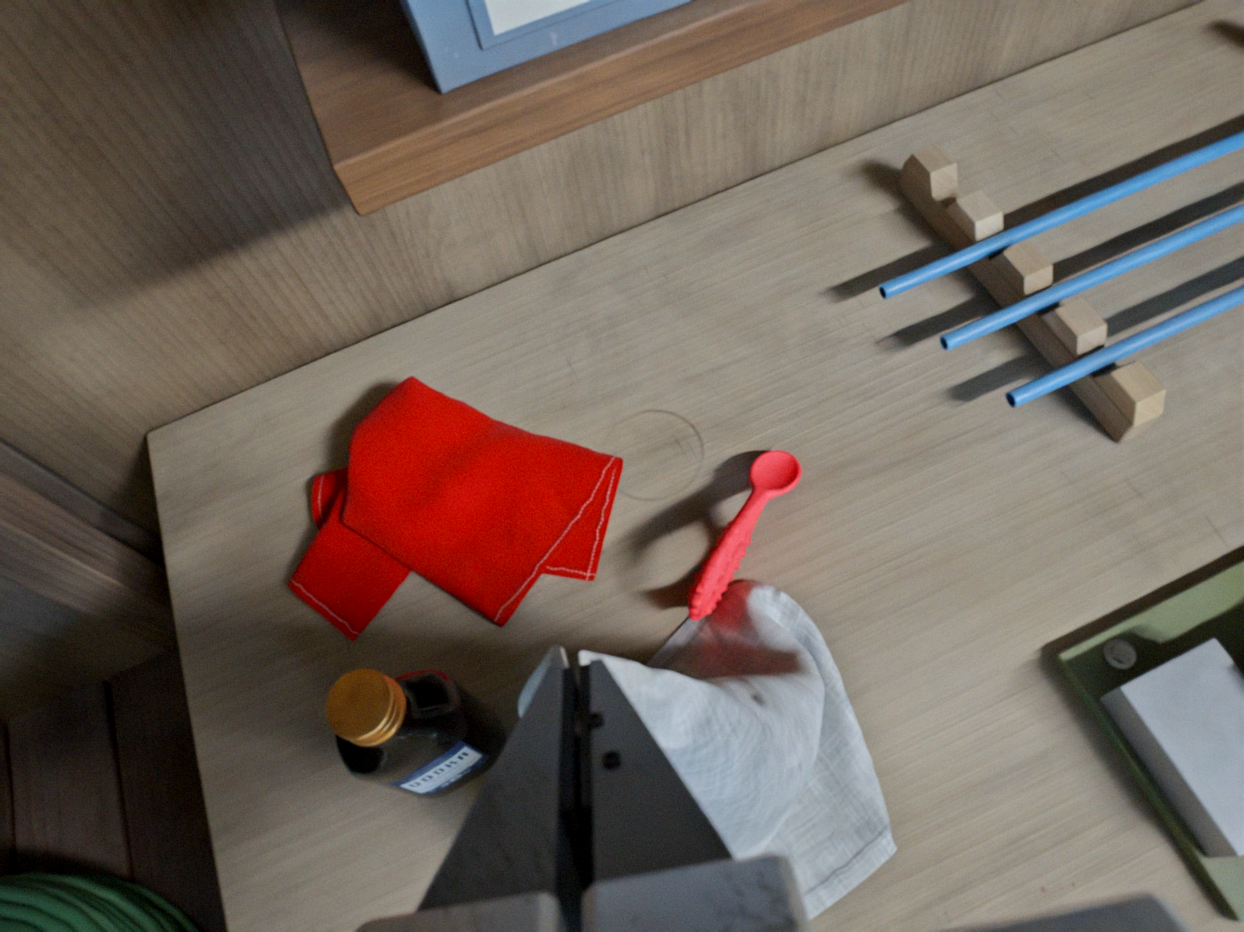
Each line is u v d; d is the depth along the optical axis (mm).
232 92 439
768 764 260
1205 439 502
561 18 224
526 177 567
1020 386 499
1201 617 445
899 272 590
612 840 99
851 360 561
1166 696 404
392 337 622
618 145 576
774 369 566
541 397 580
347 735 345
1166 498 489
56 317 507
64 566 576
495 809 108
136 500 676
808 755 325
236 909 450
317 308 588
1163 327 503
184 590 546
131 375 569
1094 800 421
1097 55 666
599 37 234
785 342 575
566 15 224
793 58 573
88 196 453
